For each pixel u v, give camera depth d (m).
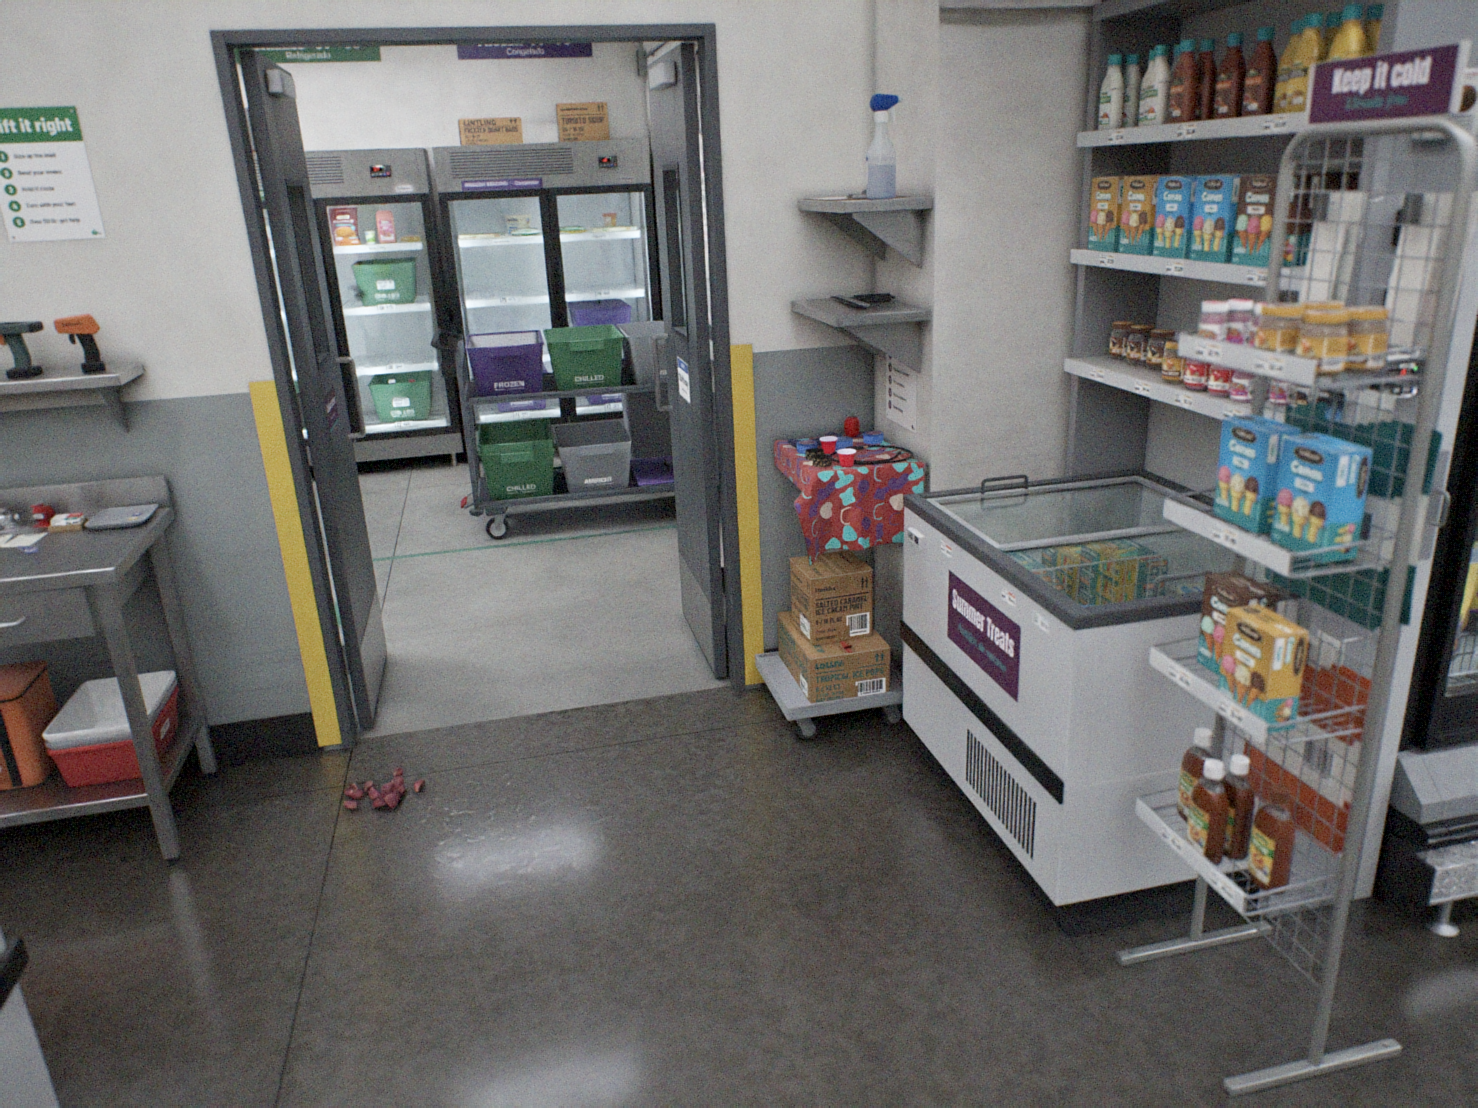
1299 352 1.745
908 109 3.130
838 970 2.531
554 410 7.347
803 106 3.339
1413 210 1.725
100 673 3.383
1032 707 2.531
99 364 2.998
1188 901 2.665
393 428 7.132
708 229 3.465
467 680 4.107
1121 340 3.087
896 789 3.260
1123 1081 2.192
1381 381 1.719
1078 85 3.012
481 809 3.250
